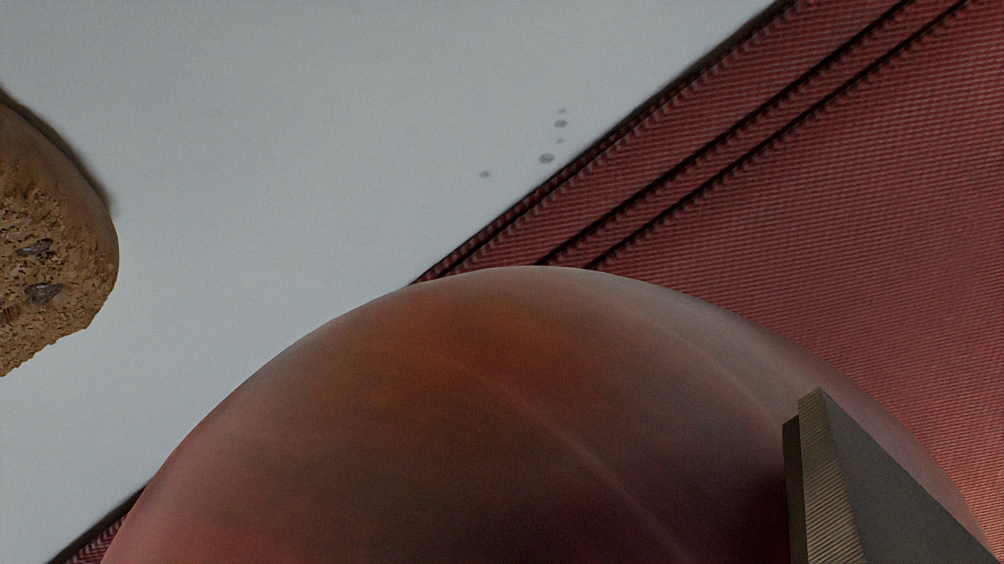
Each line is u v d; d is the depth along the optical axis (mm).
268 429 157
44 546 354
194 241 298
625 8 276
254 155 285
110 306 306
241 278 306
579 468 149
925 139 296
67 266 273
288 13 265
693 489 149
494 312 162
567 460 149
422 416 152
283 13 265
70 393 321
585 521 146
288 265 306
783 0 281
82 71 266
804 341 332
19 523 347
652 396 154
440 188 298
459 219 305
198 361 321
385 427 152
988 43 282
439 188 298
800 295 321
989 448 375
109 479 342
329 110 281
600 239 304
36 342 285
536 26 276
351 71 276
